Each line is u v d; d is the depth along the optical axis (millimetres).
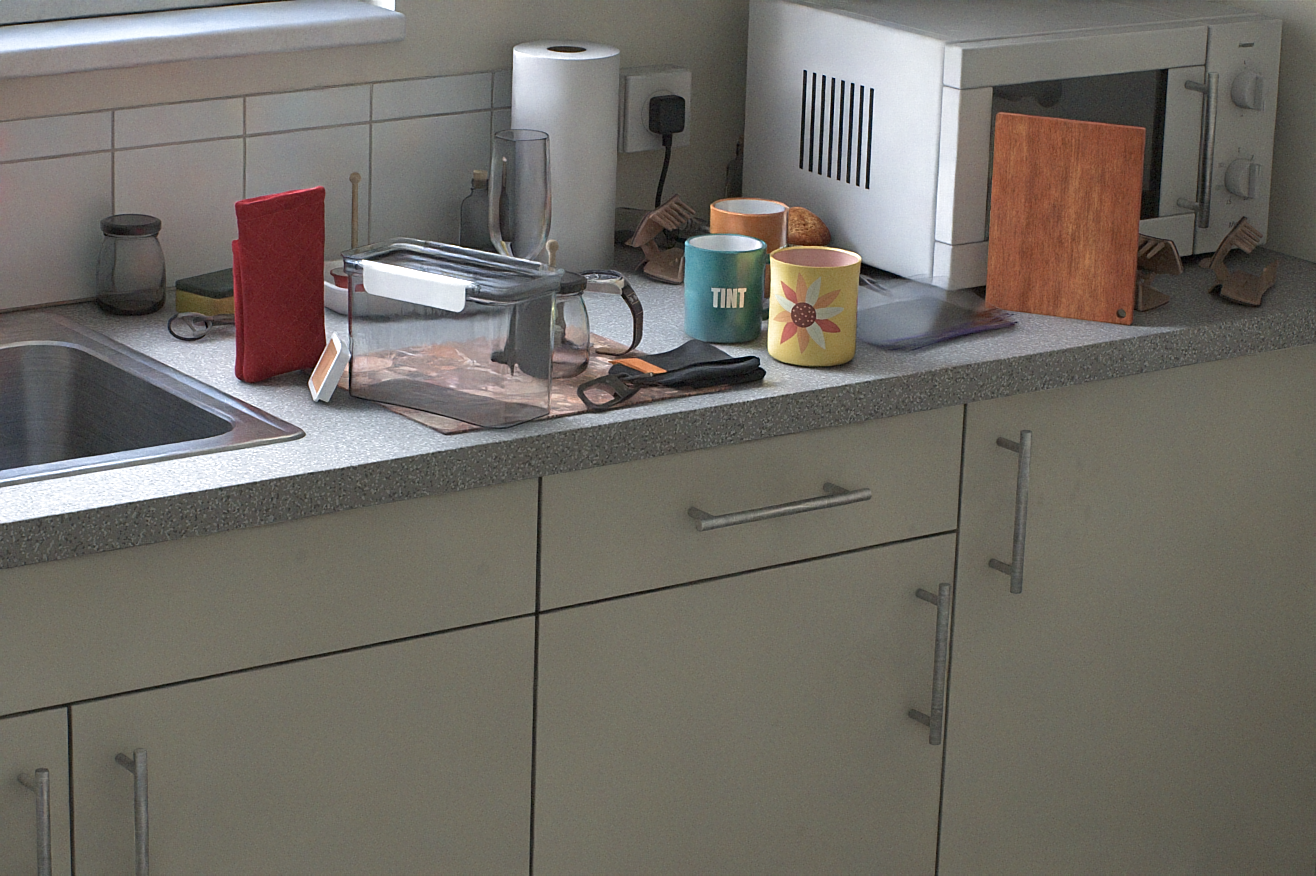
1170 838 3949
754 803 3578
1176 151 3899
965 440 3618
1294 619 3976
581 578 3379
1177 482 3811
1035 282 3728
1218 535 3869
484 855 3397
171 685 3150
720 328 3572
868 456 3548
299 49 3705
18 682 3056
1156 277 3911
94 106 3616
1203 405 3804
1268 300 3830
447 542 3280
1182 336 3702
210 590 3145
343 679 3251
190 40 3626
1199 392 3795
